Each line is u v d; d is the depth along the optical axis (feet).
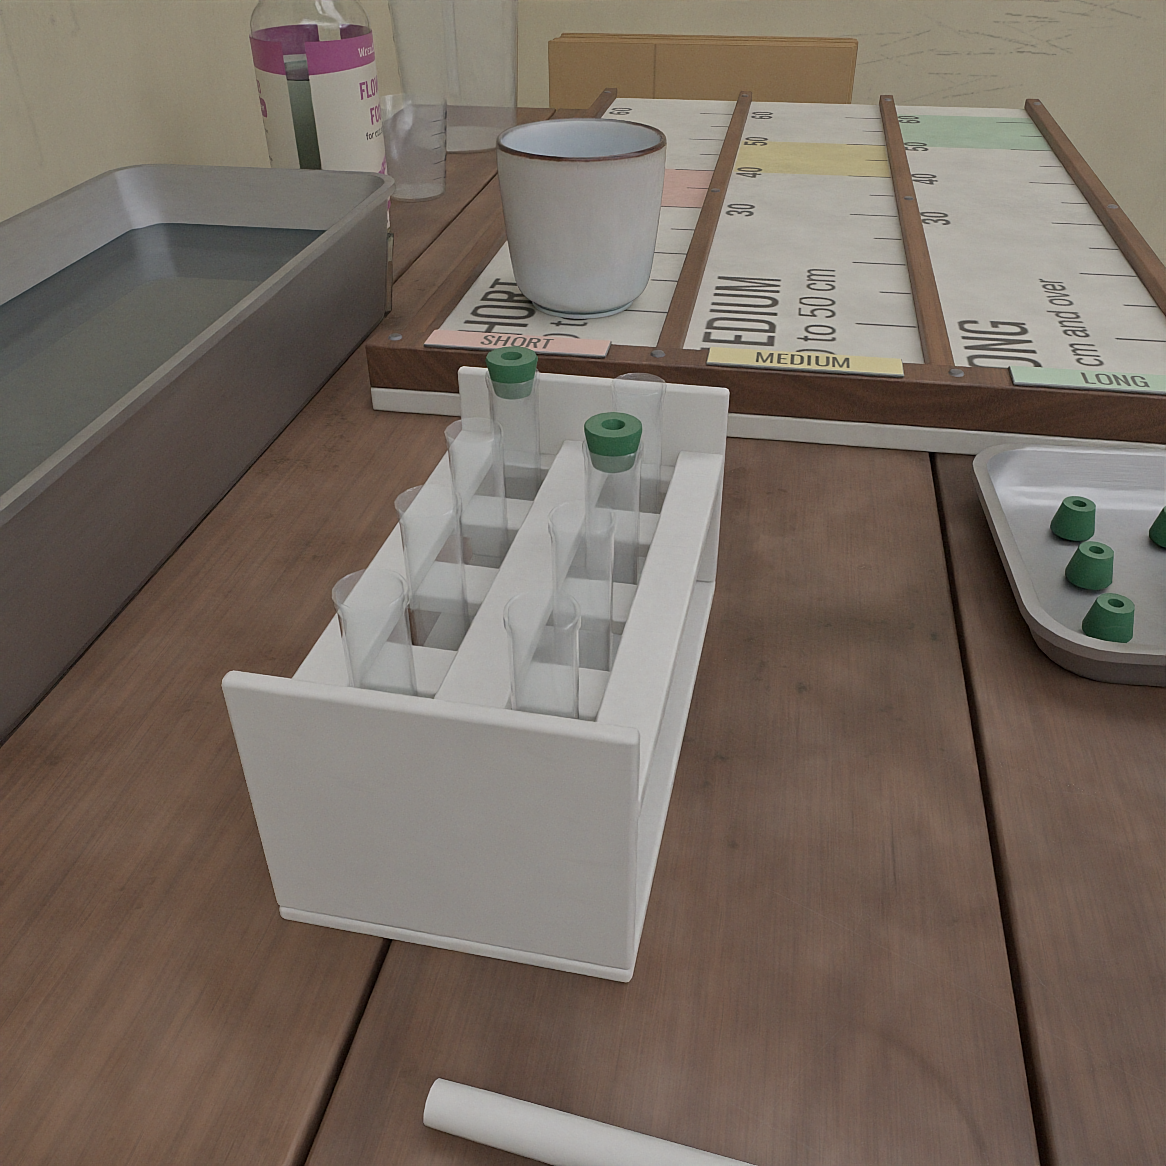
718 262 2.176
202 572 1.358
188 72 2.447
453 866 0.833
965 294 2.016
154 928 0.919
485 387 1.216
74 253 1.889
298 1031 0.839
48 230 1.826
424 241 2.431
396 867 0.849
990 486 1.370
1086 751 1.082
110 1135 0.774
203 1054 0.824
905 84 4.747
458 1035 0.835
